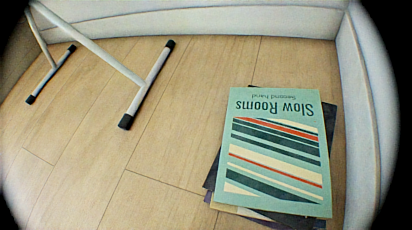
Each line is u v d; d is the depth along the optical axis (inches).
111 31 30.07
